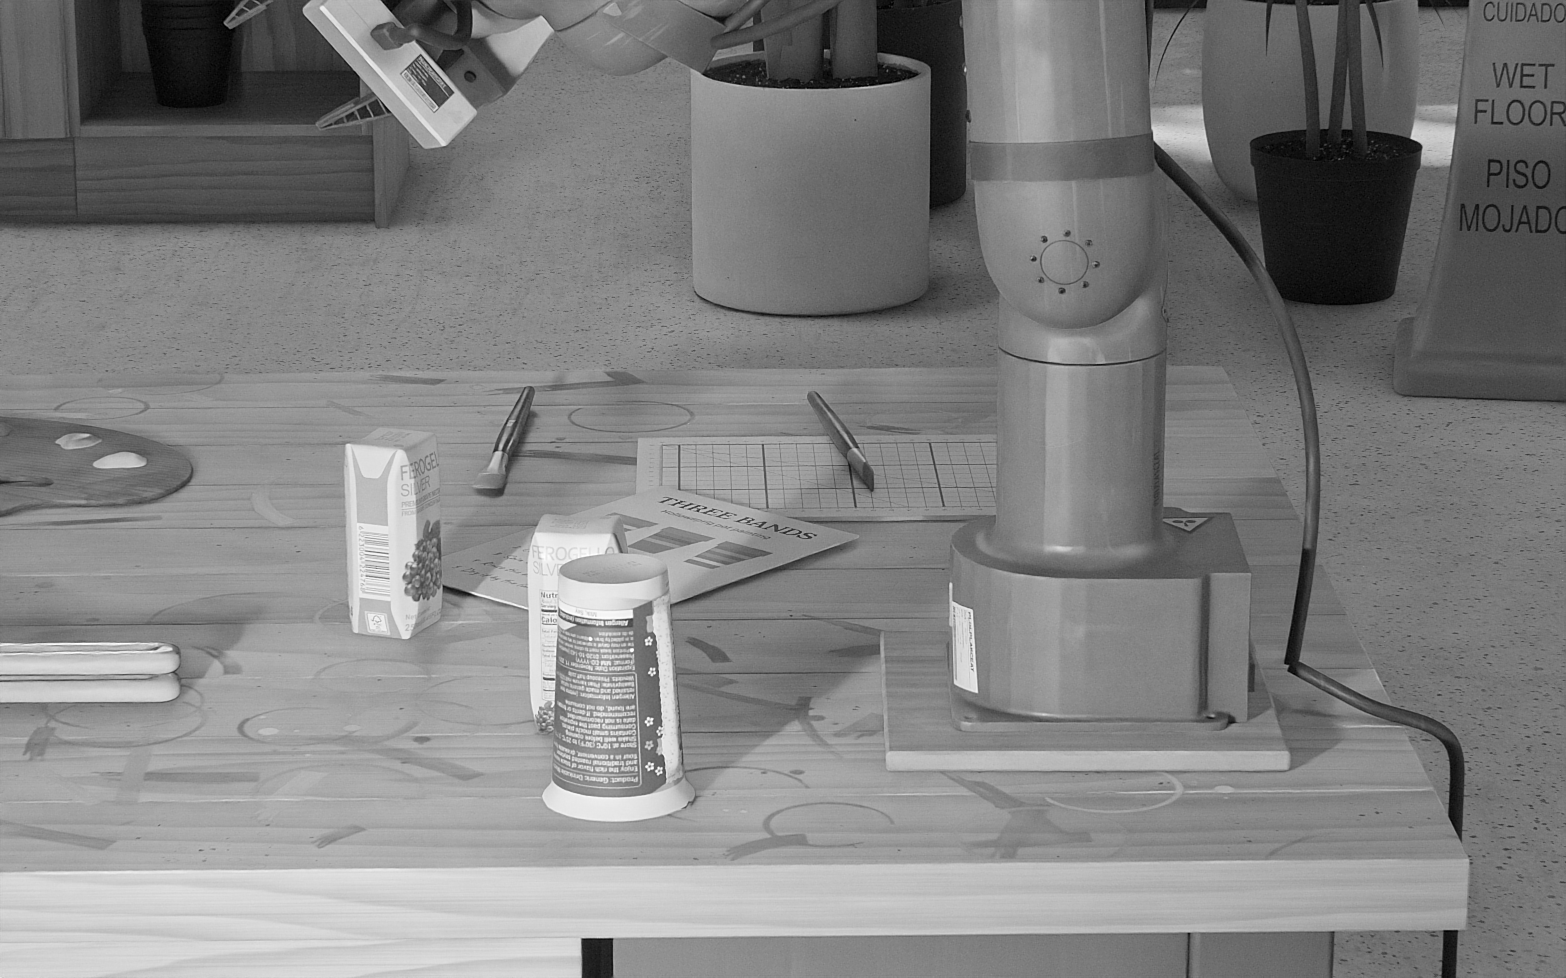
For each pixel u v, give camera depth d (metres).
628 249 6.564
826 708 2.033
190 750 1.977
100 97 6.916
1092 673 1.961
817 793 1.916
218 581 2.243
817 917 1.834
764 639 2.140
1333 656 2.109
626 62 1.961
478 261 6.484
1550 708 4.377
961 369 2.690
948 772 1.943
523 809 1.897
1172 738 1.956
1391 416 5.546
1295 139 6.318
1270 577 2.242
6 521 2.357
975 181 1.847
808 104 6.014
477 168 7.198
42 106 6.661
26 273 6.414
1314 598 2.205
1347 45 6.208
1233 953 1.895
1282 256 6.184
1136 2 1.811
